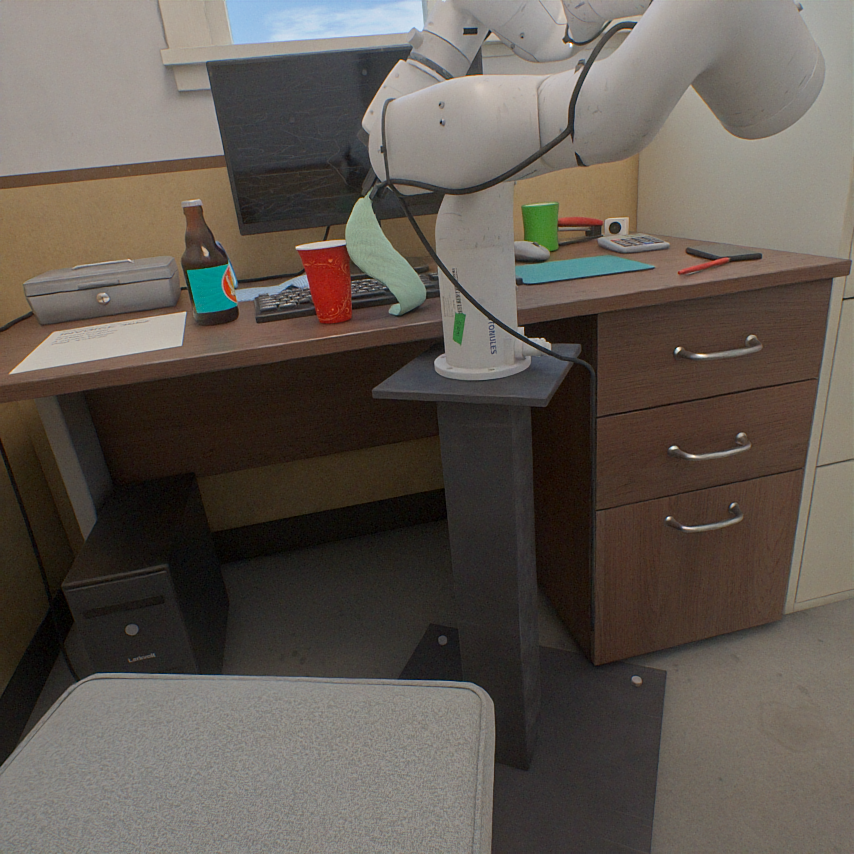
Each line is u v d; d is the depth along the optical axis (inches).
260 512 66.30
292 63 46.09
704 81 19.72
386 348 55.98
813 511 48.47
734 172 48.70
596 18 24.85
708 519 44.40
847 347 43.58
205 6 49.57
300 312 38.37
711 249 44.67
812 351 41.15
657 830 36.63
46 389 31.08
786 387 41.74
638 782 38.99
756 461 43.45
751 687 45.45
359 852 18.72
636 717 43.45
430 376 31.65
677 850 35.48
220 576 57.77
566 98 21.83
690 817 37.14
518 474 33.07
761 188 46.26
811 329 40.51
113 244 54.30
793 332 40.30
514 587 34.96
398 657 51.76
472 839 19.25
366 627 55.59
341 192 49.83
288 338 33.58
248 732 23.13
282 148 48.06
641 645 47.44
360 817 19.77
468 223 28.18
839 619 50.86
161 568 41.20
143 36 49.53
